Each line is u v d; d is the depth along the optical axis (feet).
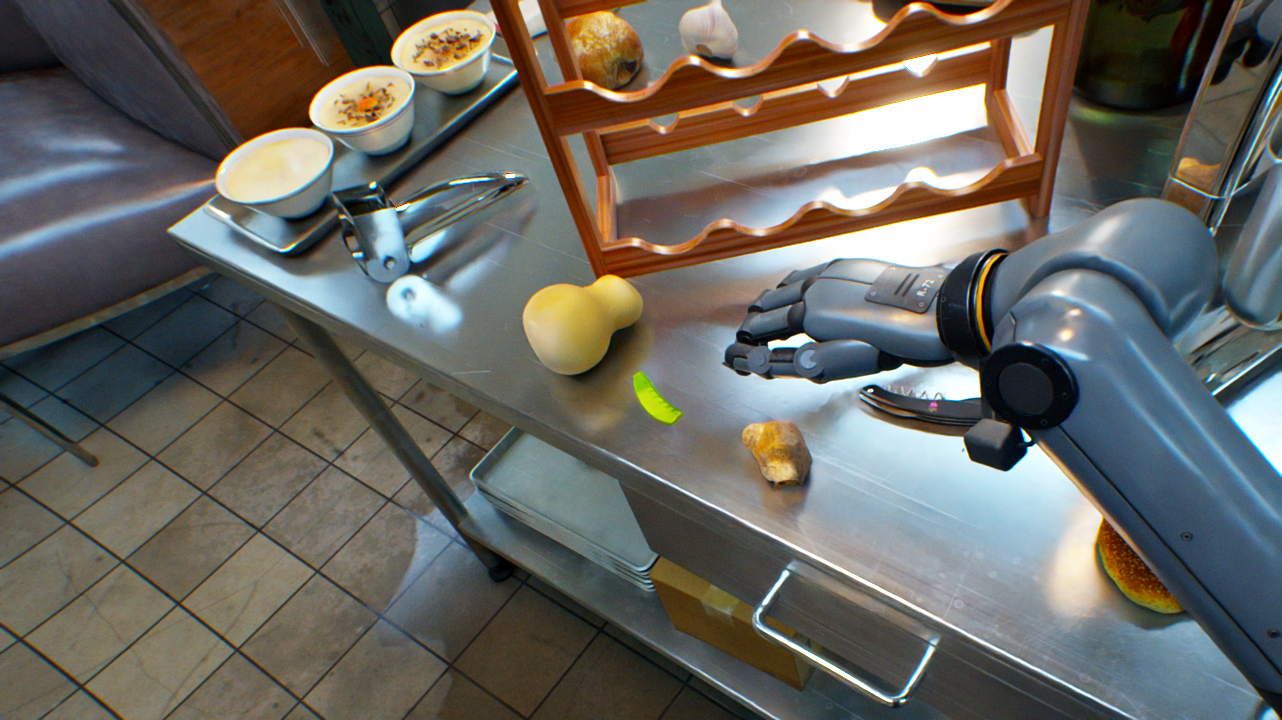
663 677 4.981
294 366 7.015
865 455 2.268
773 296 1.862
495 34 3.795
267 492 6.306
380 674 5.315
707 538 2.460
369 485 6.181
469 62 3.388
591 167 3.174
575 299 2.436
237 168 3.253
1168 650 1.857
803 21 3.456
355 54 8.893
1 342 5.956
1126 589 1.908
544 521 4.611
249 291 7.646
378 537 5.907
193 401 6.973
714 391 2.482
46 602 6.064
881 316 1.652
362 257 2.893
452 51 3.498
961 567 2.044
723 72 2.208
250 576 5.906
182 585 5.960
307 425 6.619
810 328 1.729
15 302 5.836
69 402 7.173
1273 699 1.338
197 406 6.934
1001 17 2.149
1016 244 2.594
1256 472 1.243
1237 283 2.024
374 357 6.919
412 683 5.243
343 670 5.376
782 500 2.234
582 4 2.591
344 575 5.778
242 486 6.379
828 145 3.008
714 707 4.828
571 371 2.512
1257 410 2.143
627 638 5.159
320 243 3.189
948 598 2.006
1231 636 1.309
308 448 6.483
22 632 5.952
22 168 5.859
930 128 2.961
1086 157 2.746
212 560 6.039
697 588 3.853
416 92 3.650
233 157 3.265
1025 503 2.109
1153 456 1.234
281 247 3.097
